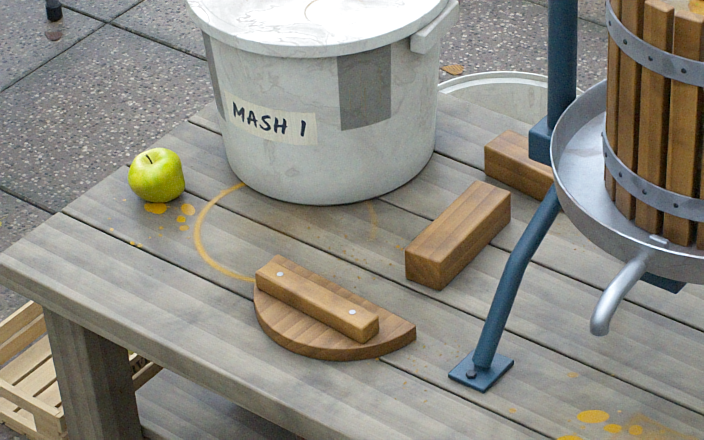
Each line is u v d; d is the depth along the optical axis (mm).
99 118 3349
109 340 2347
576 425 1997
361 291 2196
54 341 2351
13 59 3527
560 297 2168
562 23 1942
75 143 3290
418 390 2055
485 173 2364
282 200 2338
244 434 2454
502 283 2031
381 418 2023
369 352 2094
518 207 2309
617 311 2142
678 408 2009
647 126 1794
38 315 2829
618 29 1775
